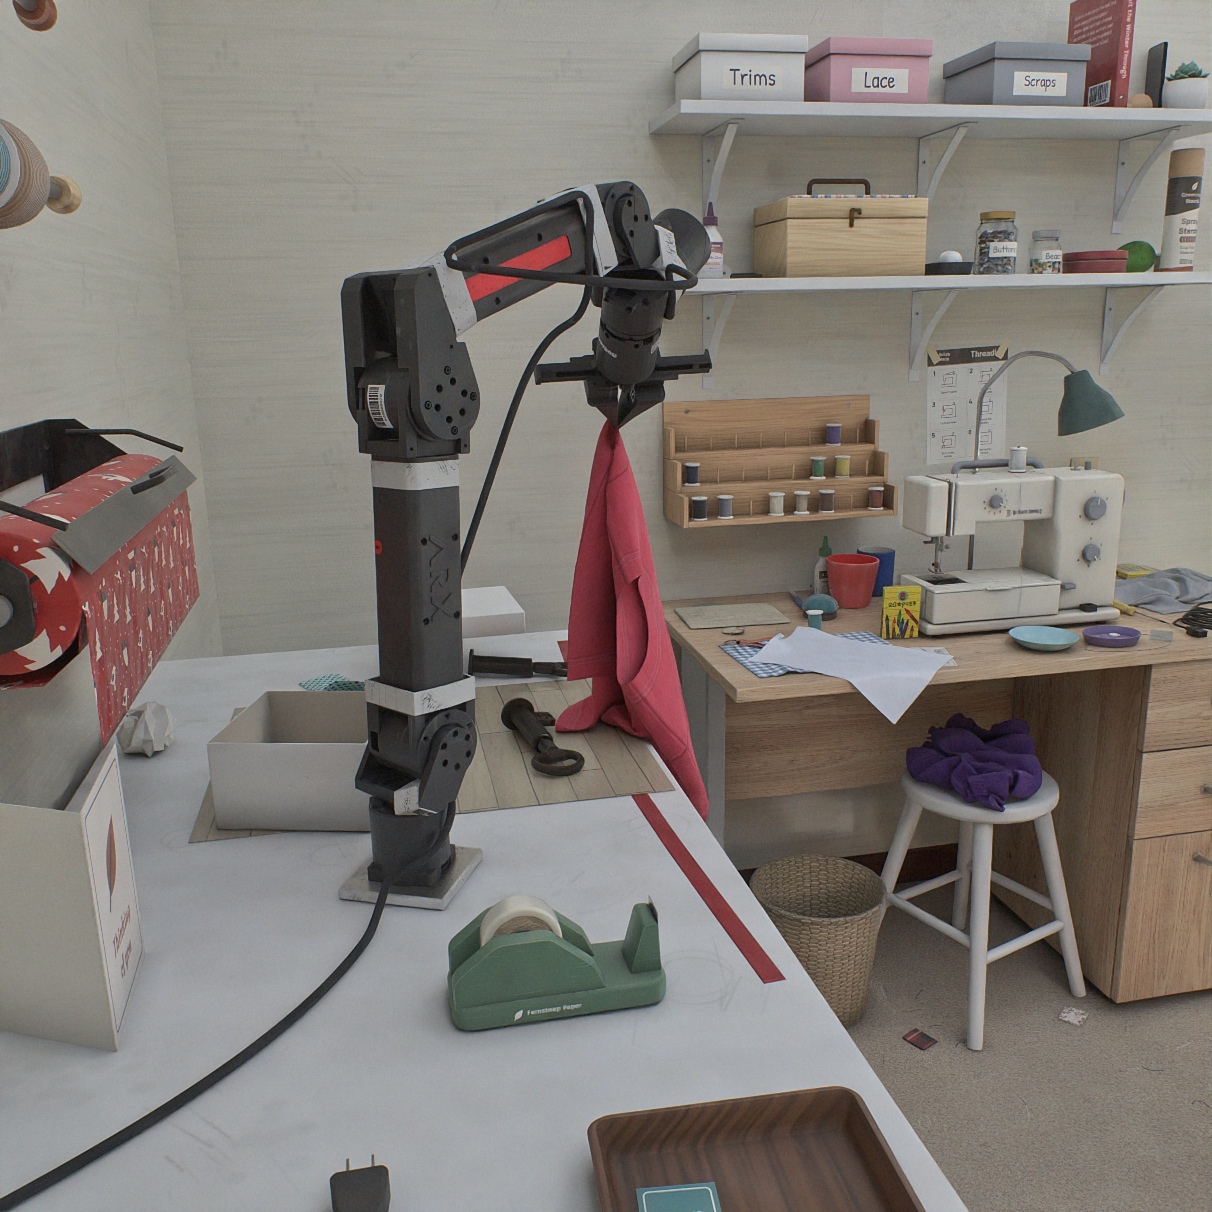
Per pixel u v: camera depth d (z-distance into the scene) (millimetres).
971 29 2229
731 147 2187
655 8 2096
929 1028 2130
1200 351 2512
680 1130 585
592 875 887
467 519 2256
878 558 2329
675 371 1069
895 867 2234
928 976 2298
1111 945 2142
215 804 974
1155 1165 1777
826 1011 707
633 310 955
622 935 800
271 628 2227
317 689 1341
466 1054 673
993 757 2105
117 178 1563
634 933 728
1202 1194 1717
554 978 697
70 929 667
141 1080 656
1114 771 2095
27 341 1096
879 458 2319
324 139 2032
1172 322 2479
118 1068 667
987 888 2055
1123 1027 2121
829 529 2427
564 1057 668
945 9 2209
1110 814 2116
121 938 720
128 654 847
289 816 972
